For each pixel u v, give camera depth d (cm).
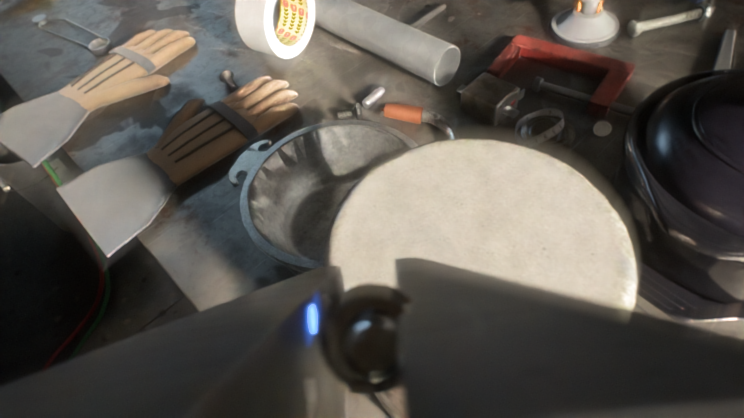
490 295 5.5
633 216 39.4
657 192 34.7
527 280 22.3
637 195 38.1
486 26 68.7
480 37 67.3
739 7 64.3
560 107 56.7
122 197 53.3
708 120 35.4
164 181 54.5
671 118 37.4
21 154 60.6
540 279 22.3
